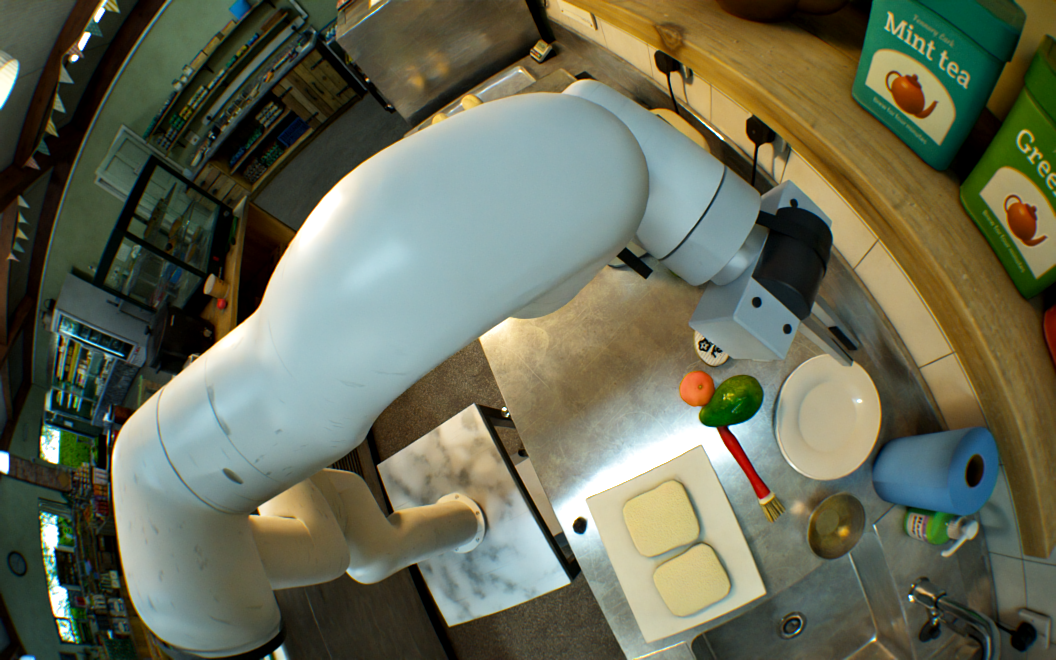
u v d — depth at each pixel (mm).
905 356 371
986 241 106
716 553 457
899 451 345
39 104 872
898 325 380
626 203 118
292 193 3293
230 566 104
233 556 110
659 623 438
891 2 89
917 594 244
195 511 109
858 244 412
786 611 482
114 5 938
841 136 171
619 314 686
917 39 90
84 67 1330
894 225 148
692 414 573
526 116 115
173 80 2422
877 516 367
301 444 131
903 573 292
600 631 1121
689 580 446
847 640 373
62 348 2997
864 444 409
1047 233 51
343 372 106
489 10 971
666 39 269
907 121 134
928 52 88
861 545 415
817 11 182
